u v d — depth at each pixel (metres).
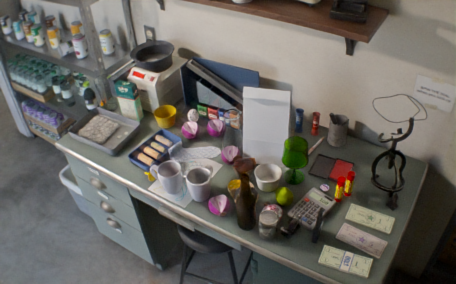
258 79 1.662
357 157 1.572
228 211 1.405
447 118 1.388
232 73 1.706
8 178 2.614
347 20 1.205
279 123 1.458
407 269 1.973
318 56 1.541
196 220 1.396
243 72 1.675
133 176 1.542
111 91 1.752
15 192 2.516
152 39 1.965
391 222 1.326
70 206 2.424
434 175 1.561
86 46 2.013
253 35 1.645
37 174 2.637
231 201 1.438
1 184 2.572
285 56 1.624
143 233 1.809
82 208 2.334
